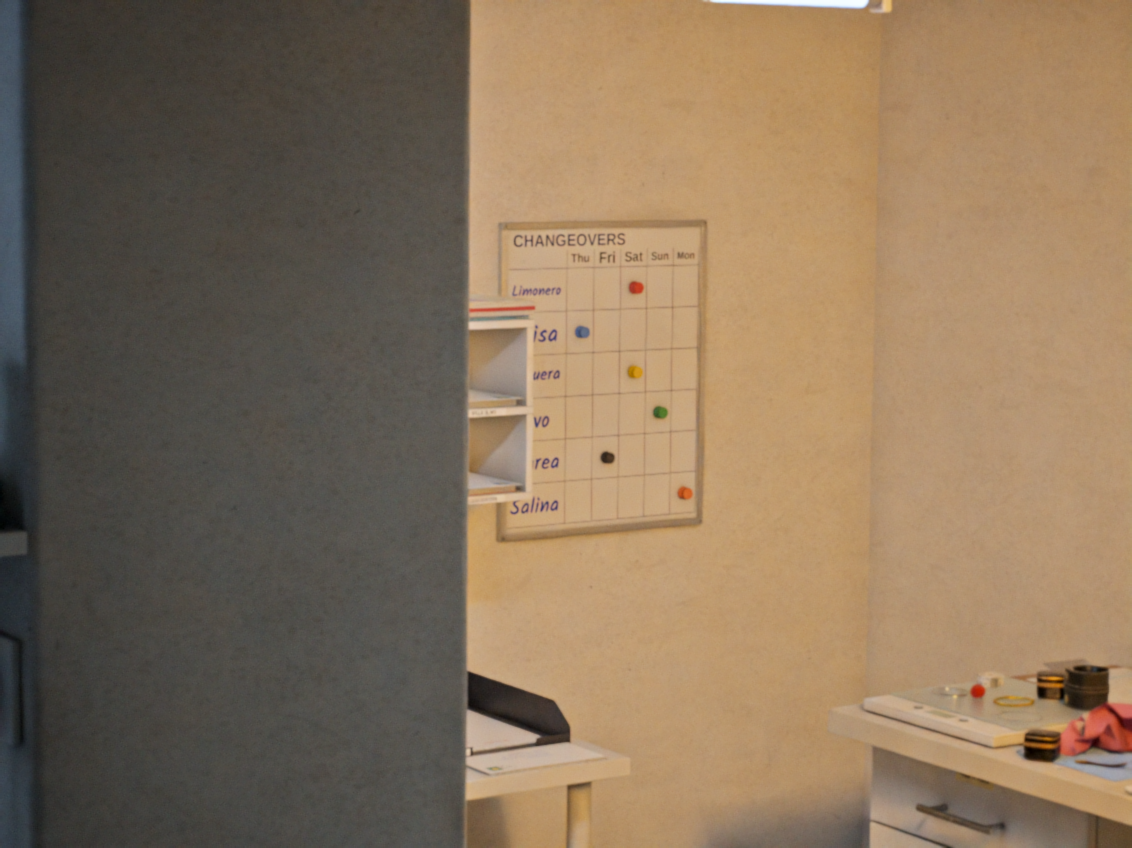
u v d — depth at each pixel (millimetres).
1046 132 4740
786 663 5131
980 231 4898
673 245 4874
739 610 5056
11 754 2127
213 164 2124
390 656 2259
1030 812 3988
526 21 4668
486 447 4574
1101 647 4695
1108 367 4643
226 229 2136
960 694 4236
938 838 4166
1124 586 4640
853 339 5140
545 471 4772
